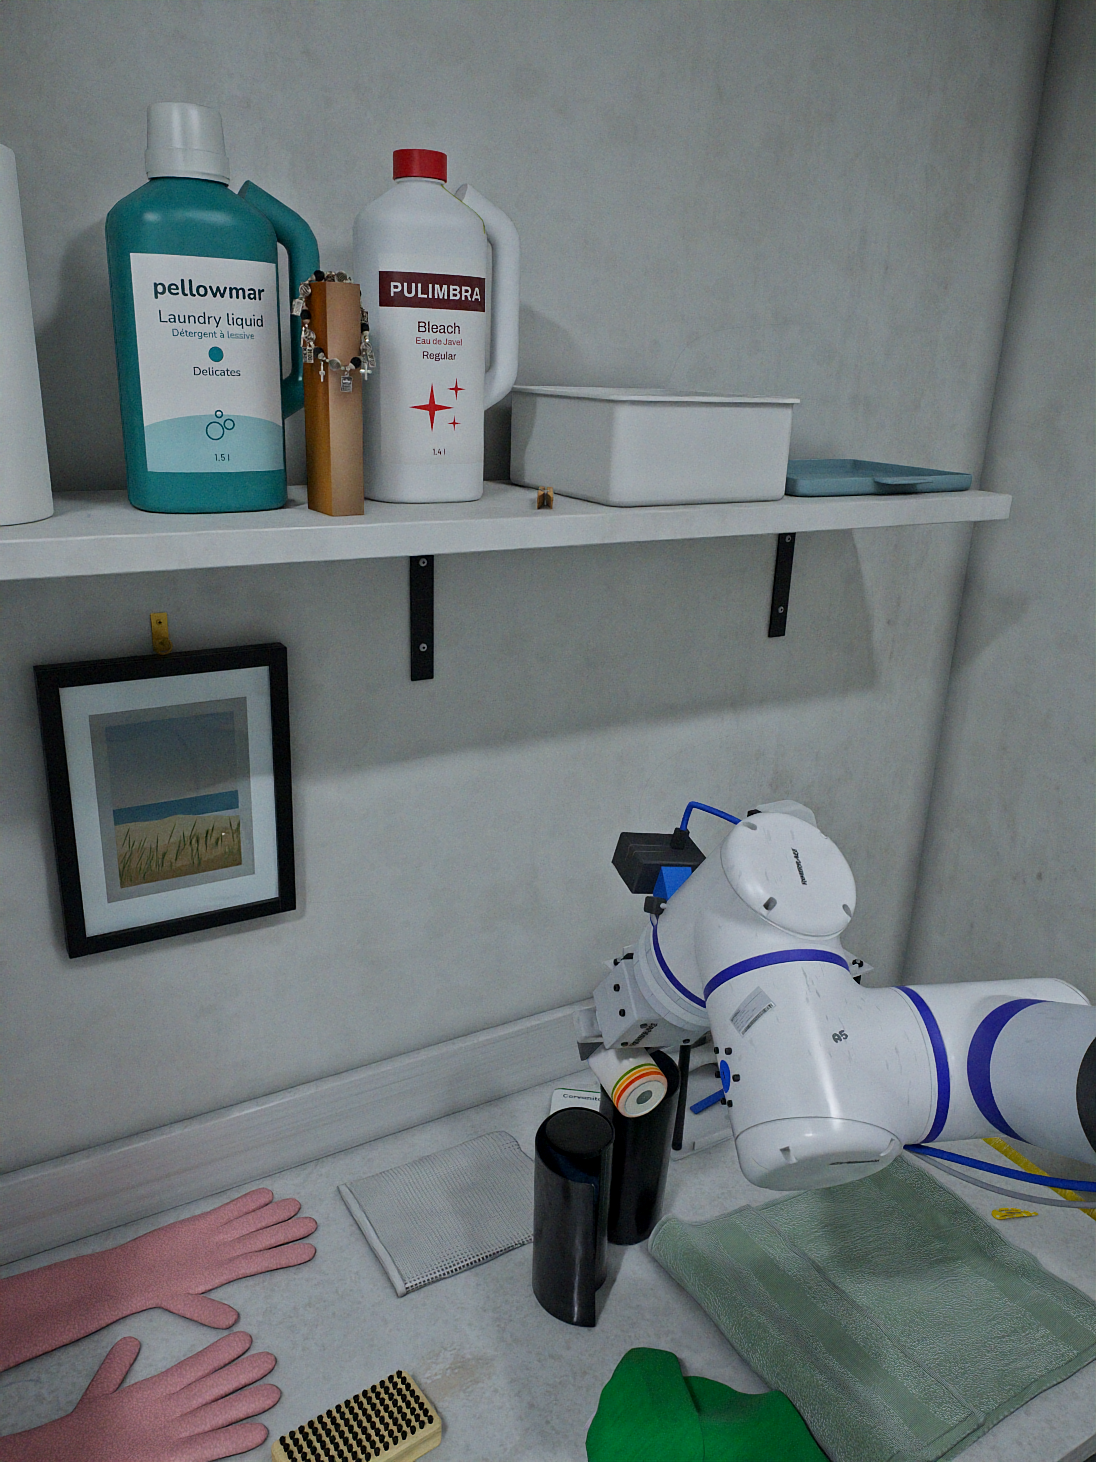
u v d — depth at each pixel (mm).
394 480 886
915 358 1326
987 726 1492
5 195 680
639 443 903
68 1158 1065
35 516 736
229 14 856
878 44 1167
